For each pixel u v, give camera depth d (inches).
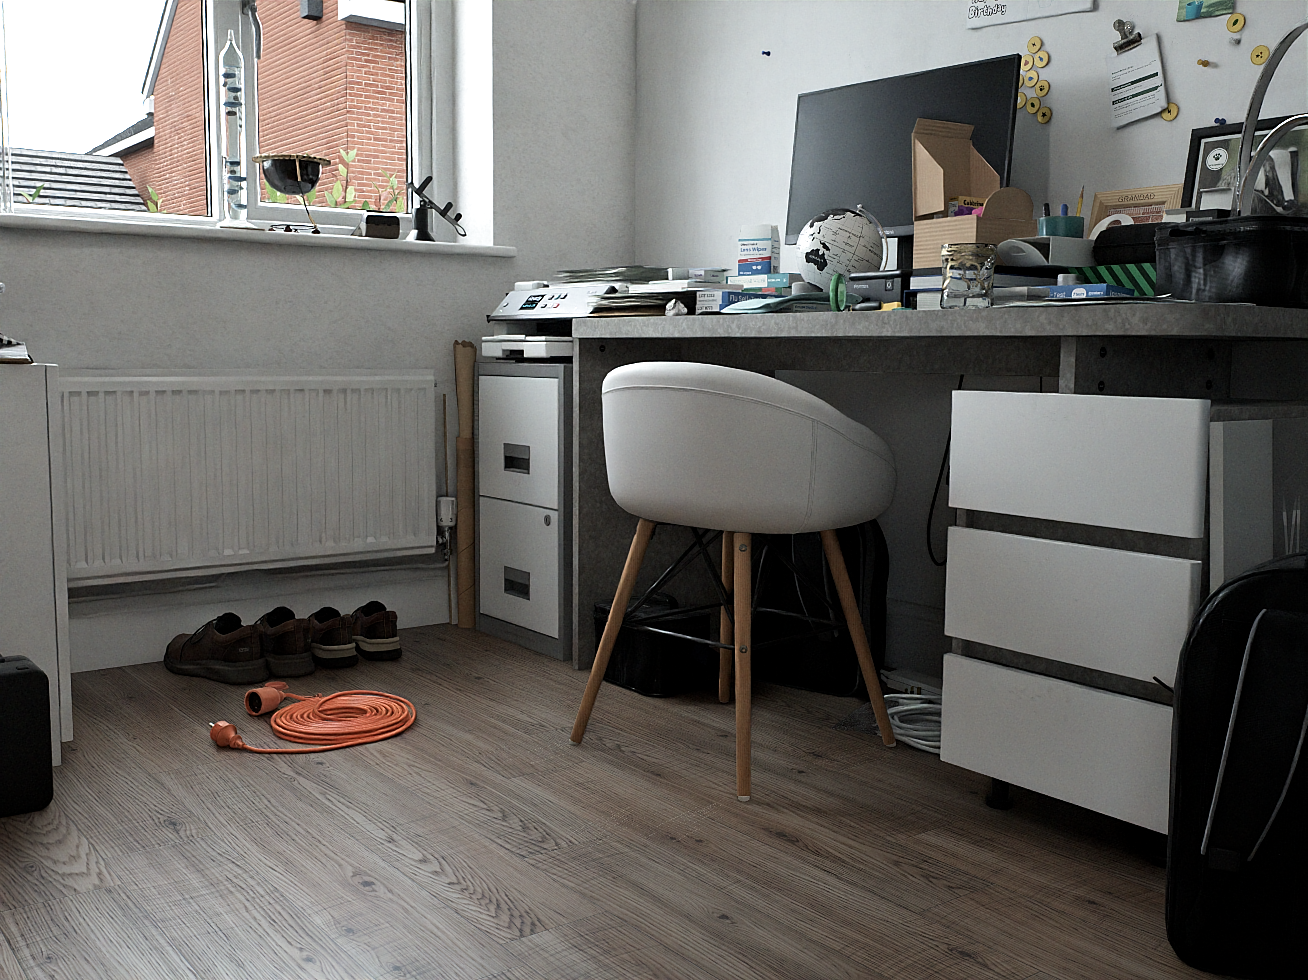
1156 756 65.81
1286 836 54.58
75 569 103.59
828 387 116.27
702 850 70.13
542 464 113.34
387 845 70.39
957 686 75.96
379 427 118.91
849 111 103.93
